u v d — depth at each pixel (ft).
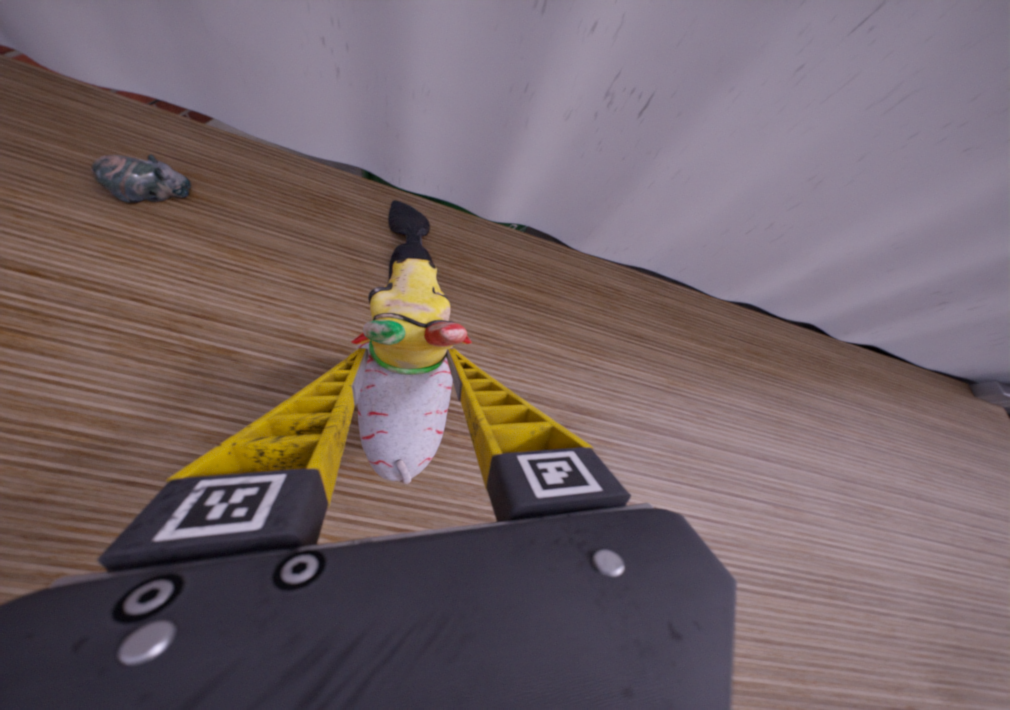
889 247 1.451
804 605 1.223
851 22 0.852
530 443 0.401
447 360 0.649
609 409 1.374
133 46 1.273
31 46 1.303
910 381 2.065
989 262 1.441
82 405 0.915
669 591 0.202
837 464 1.584
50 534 0.791
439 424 0.718
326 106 1.341
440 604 0.183
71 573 0.772
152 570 0.192
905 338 2.012
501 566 0.207
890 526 1.501
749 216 1.431
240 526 0.228
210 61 1.252
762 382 1.697
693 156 1.222
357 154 1.540
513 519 0.276
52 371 0.931
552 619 0.181
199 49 1.224
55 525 0.800
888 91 0.975
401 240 1.475
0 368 0.903
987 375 2.191
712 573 0.219
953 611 1.388
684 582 0.209
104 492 0.849
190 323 1.085
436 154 1.432
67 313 1.003
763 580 1.223
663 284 1.834
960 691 1.238
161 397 0.973
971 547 1.578
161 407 0.962
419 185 1.590
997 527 1.689
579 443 0.357
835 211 1.320
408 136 1.364
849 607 1.268
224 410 1.001
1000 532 1.678
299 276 1.264
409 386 0.653
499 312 1.444
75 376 0.940
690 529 0.257
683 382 1.551
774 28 0.883
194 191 1.305
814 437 1.622
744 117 1.083
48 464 0.844
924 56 0.895
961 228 1.304
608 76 1.079
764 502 1.376
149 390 0.972
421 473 1.071
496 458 0.323
